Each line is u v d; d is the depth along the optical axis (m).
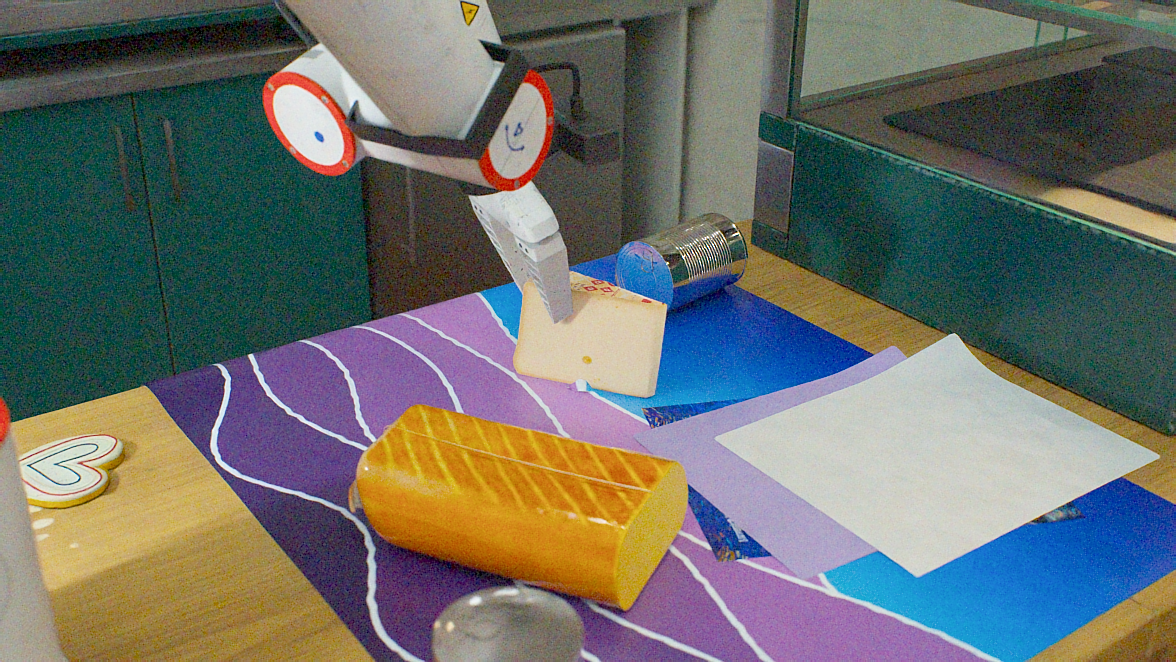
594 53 2.575
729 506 0.939
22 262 2.101
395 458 0.882
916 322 1.225
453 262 2.559
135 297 2.237
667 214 2.969
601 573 0.809
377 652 0.795
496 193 1.004
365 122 0.847
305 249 2.399
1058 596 0.851
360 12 0.705
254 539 0.901
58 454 0.982
